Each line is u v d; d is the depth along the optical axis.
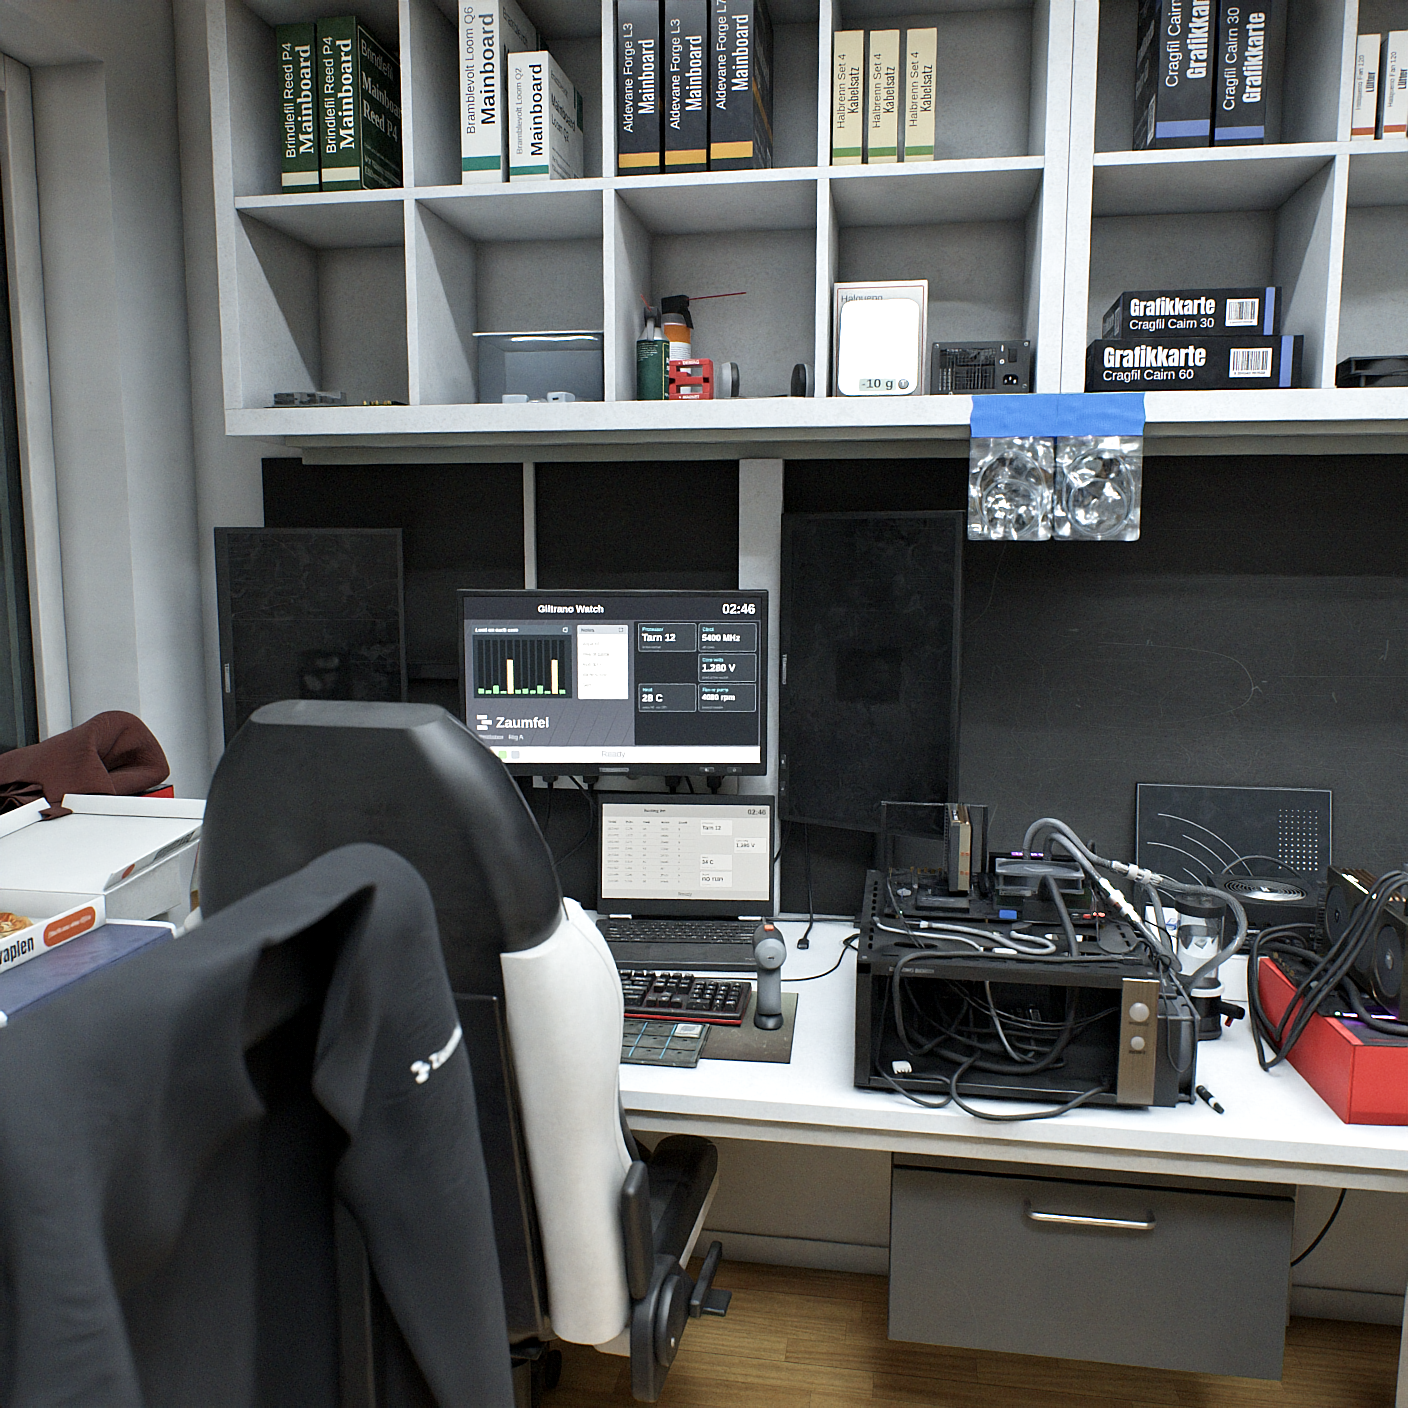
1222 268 2.042
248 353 2.072
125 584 2.225
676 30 1.877
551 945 1.192
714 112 1.875
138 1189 0.635
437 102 2.051
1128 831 2.184
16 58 2.090
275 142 2.142
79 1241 0.545
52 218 2.157
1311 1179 1.436
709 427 1.929
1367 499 2.047
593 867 2.365
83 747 2.003
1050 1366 2.108
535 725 2.152
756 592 2.125
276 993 0.773
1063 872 1.753
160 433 2.292
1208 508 2.092
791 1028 1.742
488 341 2.080
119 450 2.193
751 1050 1.665
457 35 2.133
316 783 1.166
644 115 1.903
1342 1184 1.431
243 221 2.046
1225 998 1.861
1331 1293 2.229
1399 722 2.084
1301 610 2.087
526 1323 1.360
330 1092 0.847
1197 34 1.750
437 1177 0.930
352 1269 0.938
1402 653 2.069
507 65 1.957
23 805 1.922
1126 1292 1.615
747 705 2.150
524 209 2.026
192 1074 0.656
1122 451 2.083
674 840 2.211
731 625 2.132
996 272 2.104
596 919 2.265
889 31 1.823
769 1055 1.648
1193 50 1.753
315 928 0.825
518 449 2.262
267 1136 0.935
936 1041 1.620
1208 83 1.755
